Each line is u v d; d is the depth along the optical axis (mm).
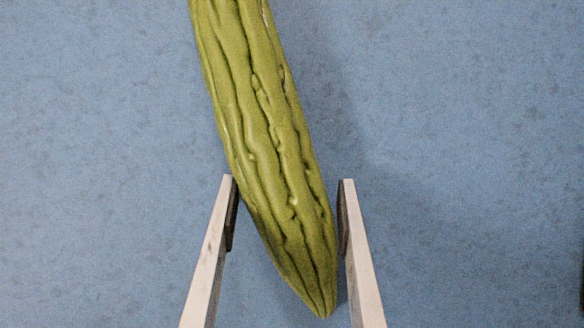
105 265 218
